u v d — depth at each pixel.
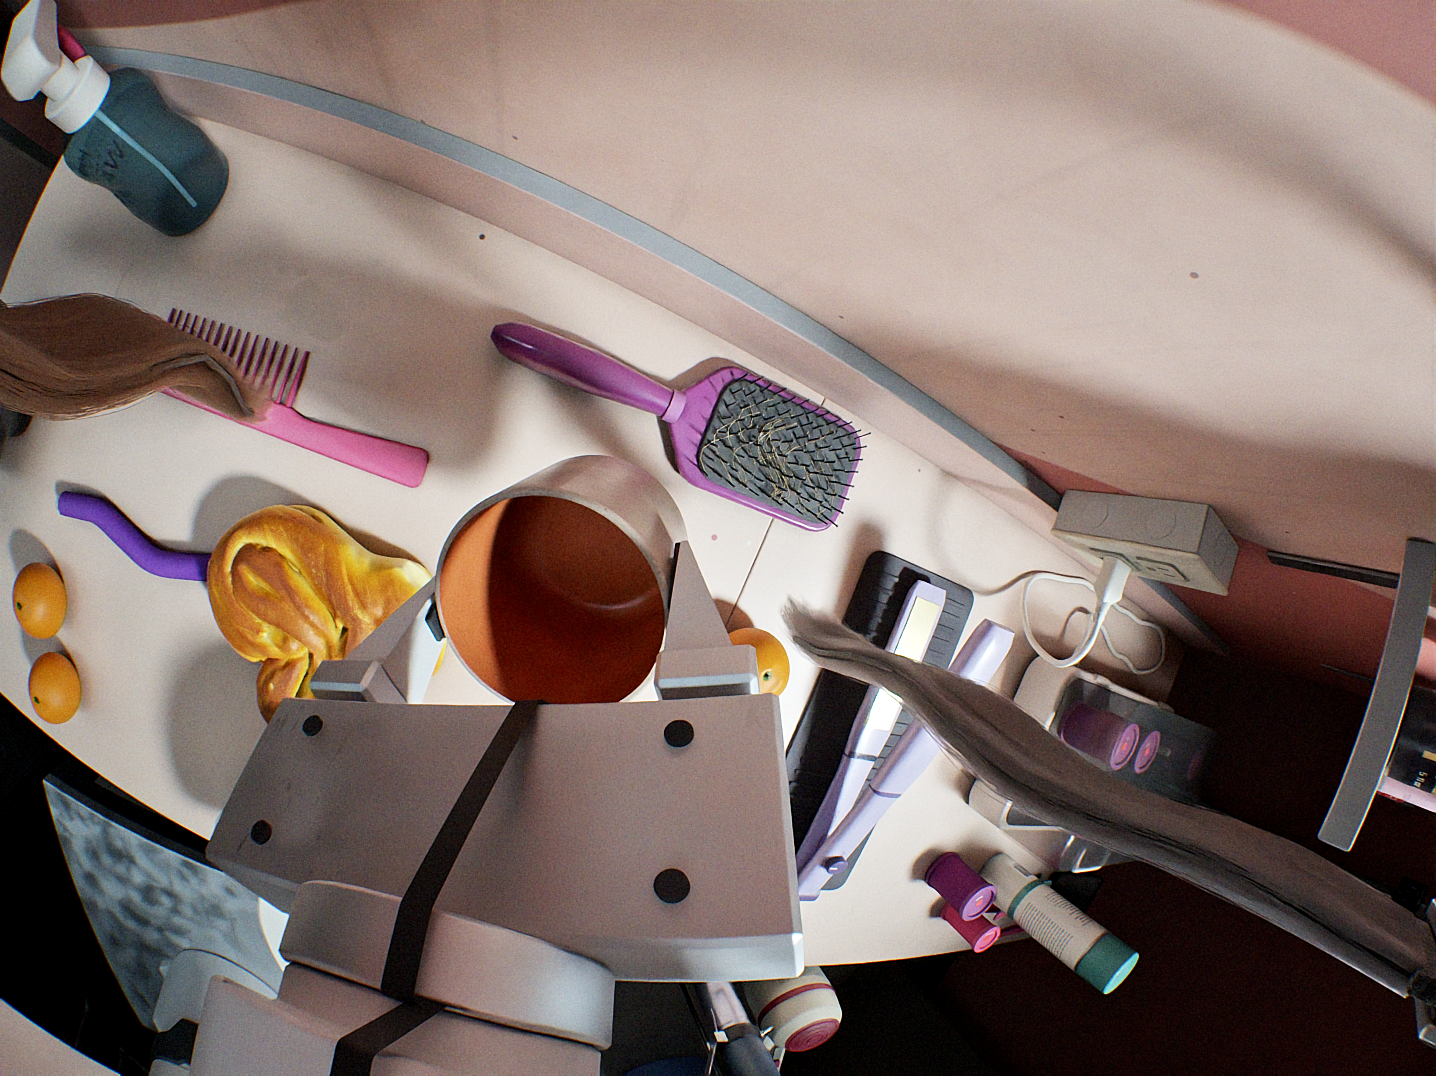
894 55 0.104
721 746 0.105
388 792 0.094
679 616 0.147
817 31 0.105
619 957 0.077
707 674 0.123
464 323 0.281
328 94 0.170
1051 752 0.148
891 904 0.476
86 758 0.184
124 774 0.203
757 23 0.108
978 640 0.331
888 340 0.276
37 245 0.119
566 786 0.098
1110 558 0.332
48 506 0.166
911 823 0.464
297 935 0.054
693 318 0.322
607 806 0.094
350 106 0.177
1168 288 0.136
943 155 0.134
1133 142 0.095
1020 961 1.541
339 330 0.252
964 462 0.373
